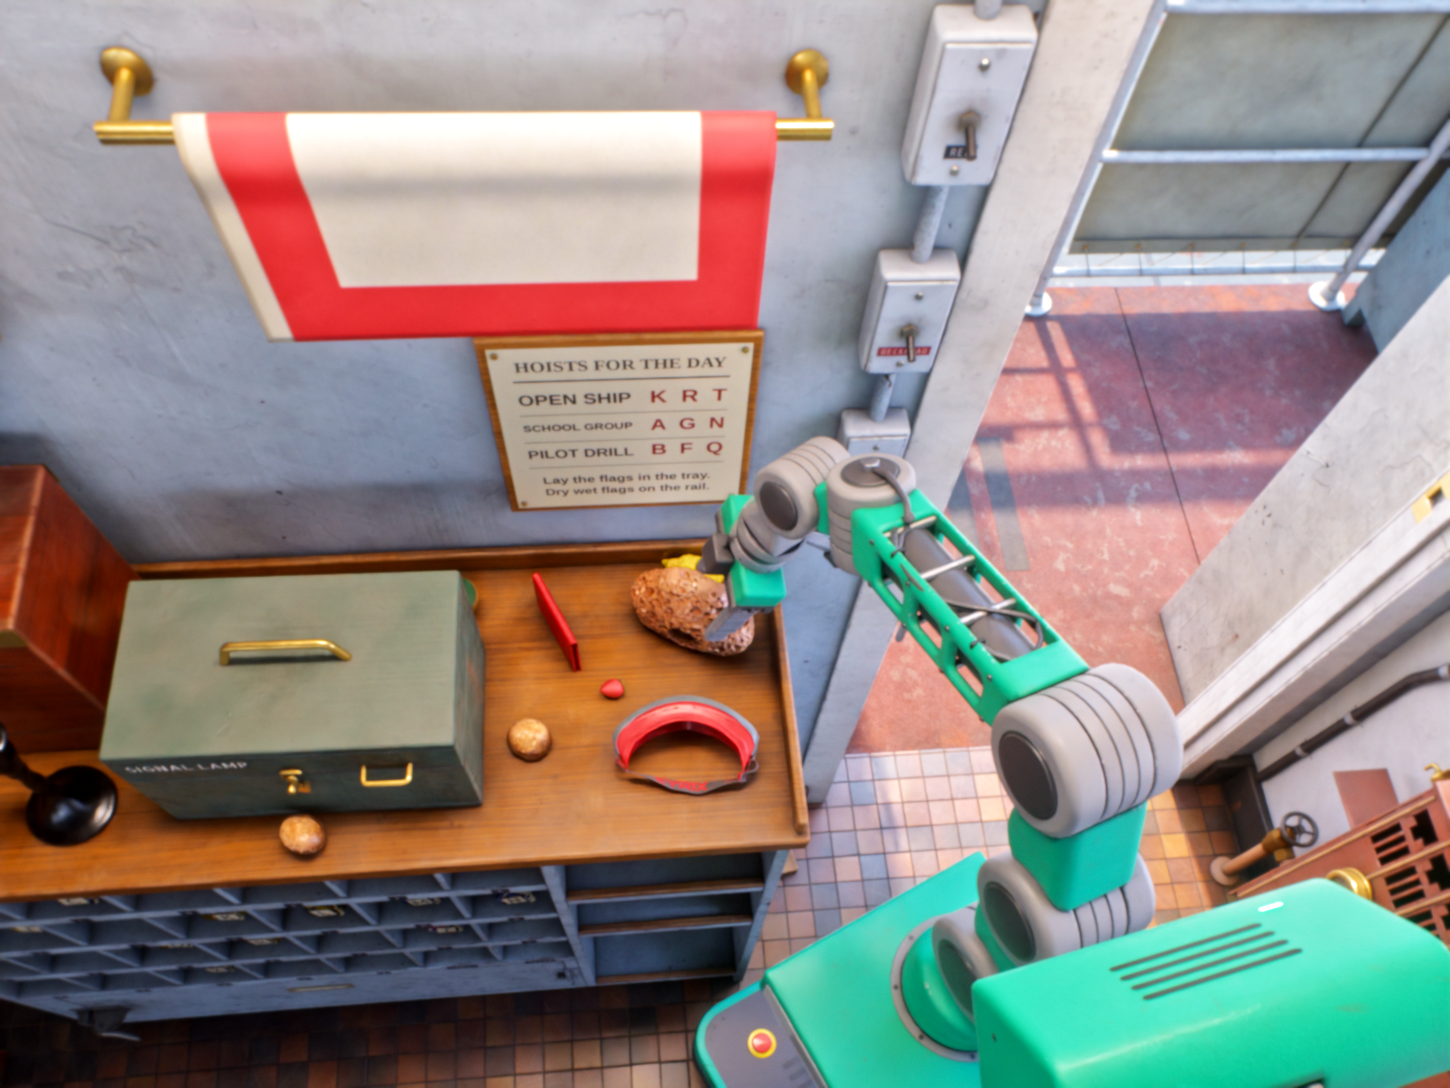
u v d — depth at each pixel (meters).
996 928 0.834
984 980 0.450
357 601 1.046
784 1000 1.102
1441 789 1.481
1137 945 0.451
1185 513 2.547
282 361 0.946
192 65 0.698
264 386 0.972
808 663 1.611
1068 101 0.769
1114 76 0.754
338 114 0.679
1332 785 1.933
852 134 0.787
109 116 0.672
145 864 1.109
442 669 1.023
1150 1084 0.390
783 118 0.708
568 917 1.456
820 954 1.123
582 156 0.701
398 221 0.736
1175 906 2.163
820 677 1.660
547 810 1.159
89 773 1.135
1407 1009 0.407
